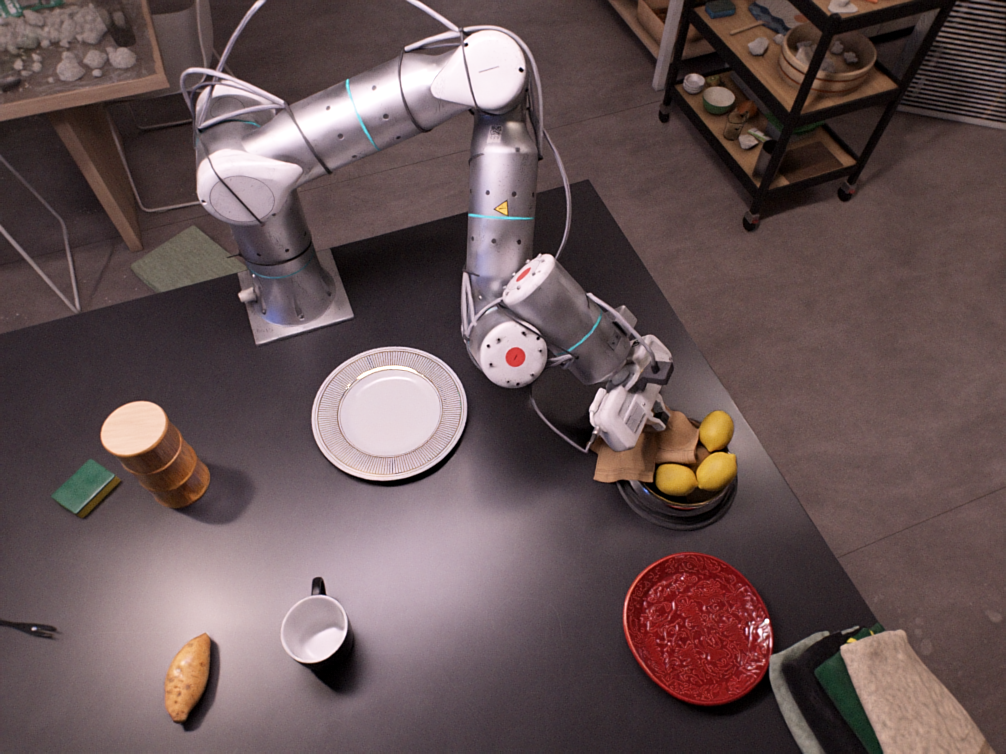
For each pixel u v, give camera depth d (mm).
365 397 1299
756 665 1053
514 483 1223
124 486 1206
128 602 1105
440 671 1059
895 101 2480
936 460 2253
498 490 1215
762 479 1236
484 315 1124
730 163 2727
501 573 1139
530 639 1086
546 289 1024
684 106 2898
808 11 2146
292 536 1165
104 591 1113
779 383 2395
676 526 1181
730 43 2584
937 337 2510
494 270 1105
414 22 3461
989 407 2361
